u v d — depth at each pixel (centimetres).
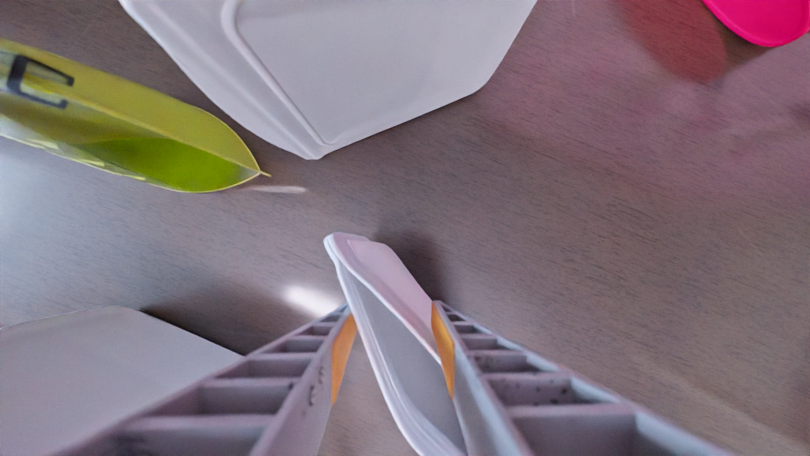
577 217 27.5
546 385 8.0
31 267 26.8
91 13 26.9
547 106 27.5
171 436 5.8
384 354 16.1
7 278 26.7
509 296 27.4
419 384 21.4
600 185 27.5
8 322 26.7
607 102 27.5
